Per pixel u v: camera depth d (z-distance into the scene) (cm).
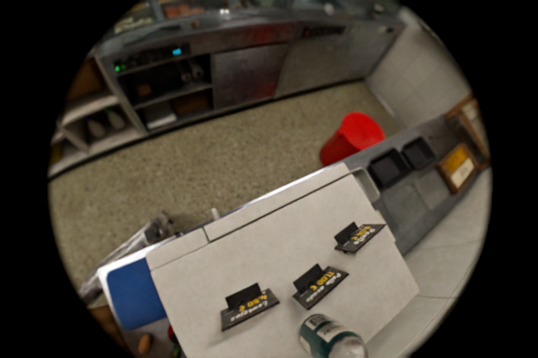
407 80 198.0
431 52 161.2
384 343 34.4
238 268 32.8
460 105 97.4
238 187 160.5
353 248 32.2
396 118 228.7
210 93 159.0
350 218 40.1
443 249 55.4
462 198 84.6
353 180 43.7
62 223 122.7
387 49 197.9
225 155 168.9
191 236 33.4
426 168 86.7
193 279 30.9
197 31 98.6
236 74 141.5
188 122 169.6
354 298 34.3
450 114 105.4
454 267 43.0
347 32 150.0
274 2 129.6
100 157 147.3
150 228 76.5
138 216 137.7
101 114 148.5
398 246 69.1
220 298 30.6
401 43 184.6
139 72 135.5
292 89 190.6
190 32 97.4
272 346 29.2
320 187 41.8
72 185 134.5
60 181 132.9
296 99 208.8
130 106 118.6
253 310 26.3
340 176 43.7
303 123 198.1
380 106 232.8
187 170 157.7
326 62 175.8
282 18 118.1
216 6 110.9
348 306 33.6
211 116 177.6
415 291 36.7
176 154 161.0
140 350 41.8
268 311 31.1
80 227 125.6
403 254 68.3
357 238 34.8
